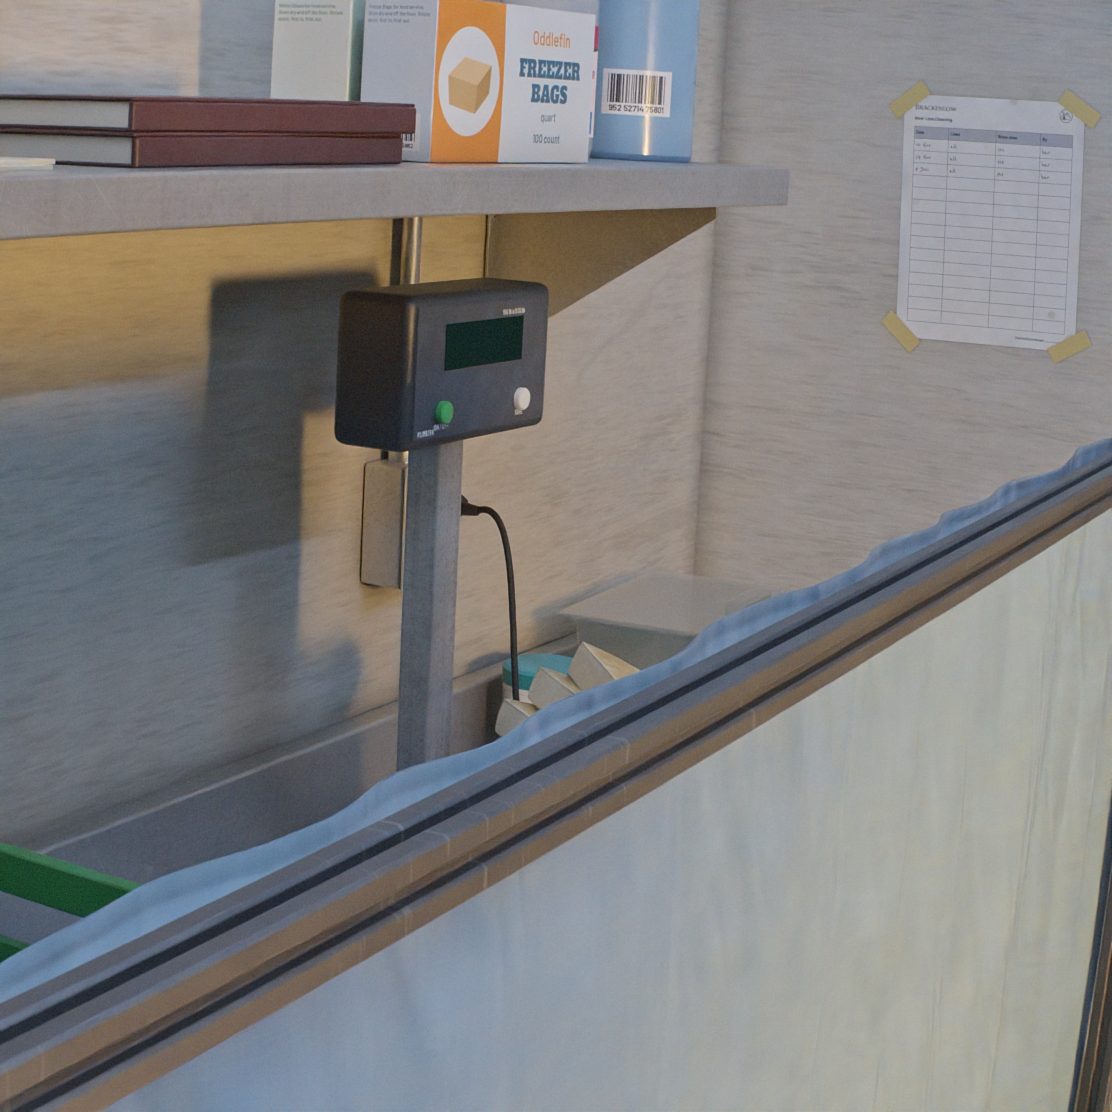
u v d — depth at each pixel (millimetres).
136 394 1724
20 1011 395
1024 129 2426
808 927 851
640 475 2542
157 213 1276
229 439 1842
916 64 2475
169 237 1731
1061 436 2461
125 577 1745
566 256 2138
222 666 1878
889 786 940
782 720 801
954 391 2515
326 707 2031
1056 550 1138
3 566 1612
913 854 1008
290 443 1922
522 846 548
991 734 1098
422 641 1802
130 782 1785
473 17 1639
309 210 1412
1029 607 1109
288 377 1905
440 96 1618
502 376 1789
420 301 1668
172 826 1791
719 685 659
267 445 1892
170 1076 481
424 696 1809
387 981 565
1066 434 2458
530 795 548
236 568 1877
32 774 1673
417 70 1614
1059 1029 1326
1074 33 2380
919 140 2487
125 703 1766
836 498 2604
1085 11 2370
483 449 2219
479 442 2210
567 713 637
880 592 800
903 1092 1045
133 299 1703
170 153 1337
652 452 2562
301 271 1899
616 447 2479
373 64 1633
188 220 1303
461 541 2206
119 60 1641
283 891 472
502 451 2254
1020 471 2491
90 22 1603
